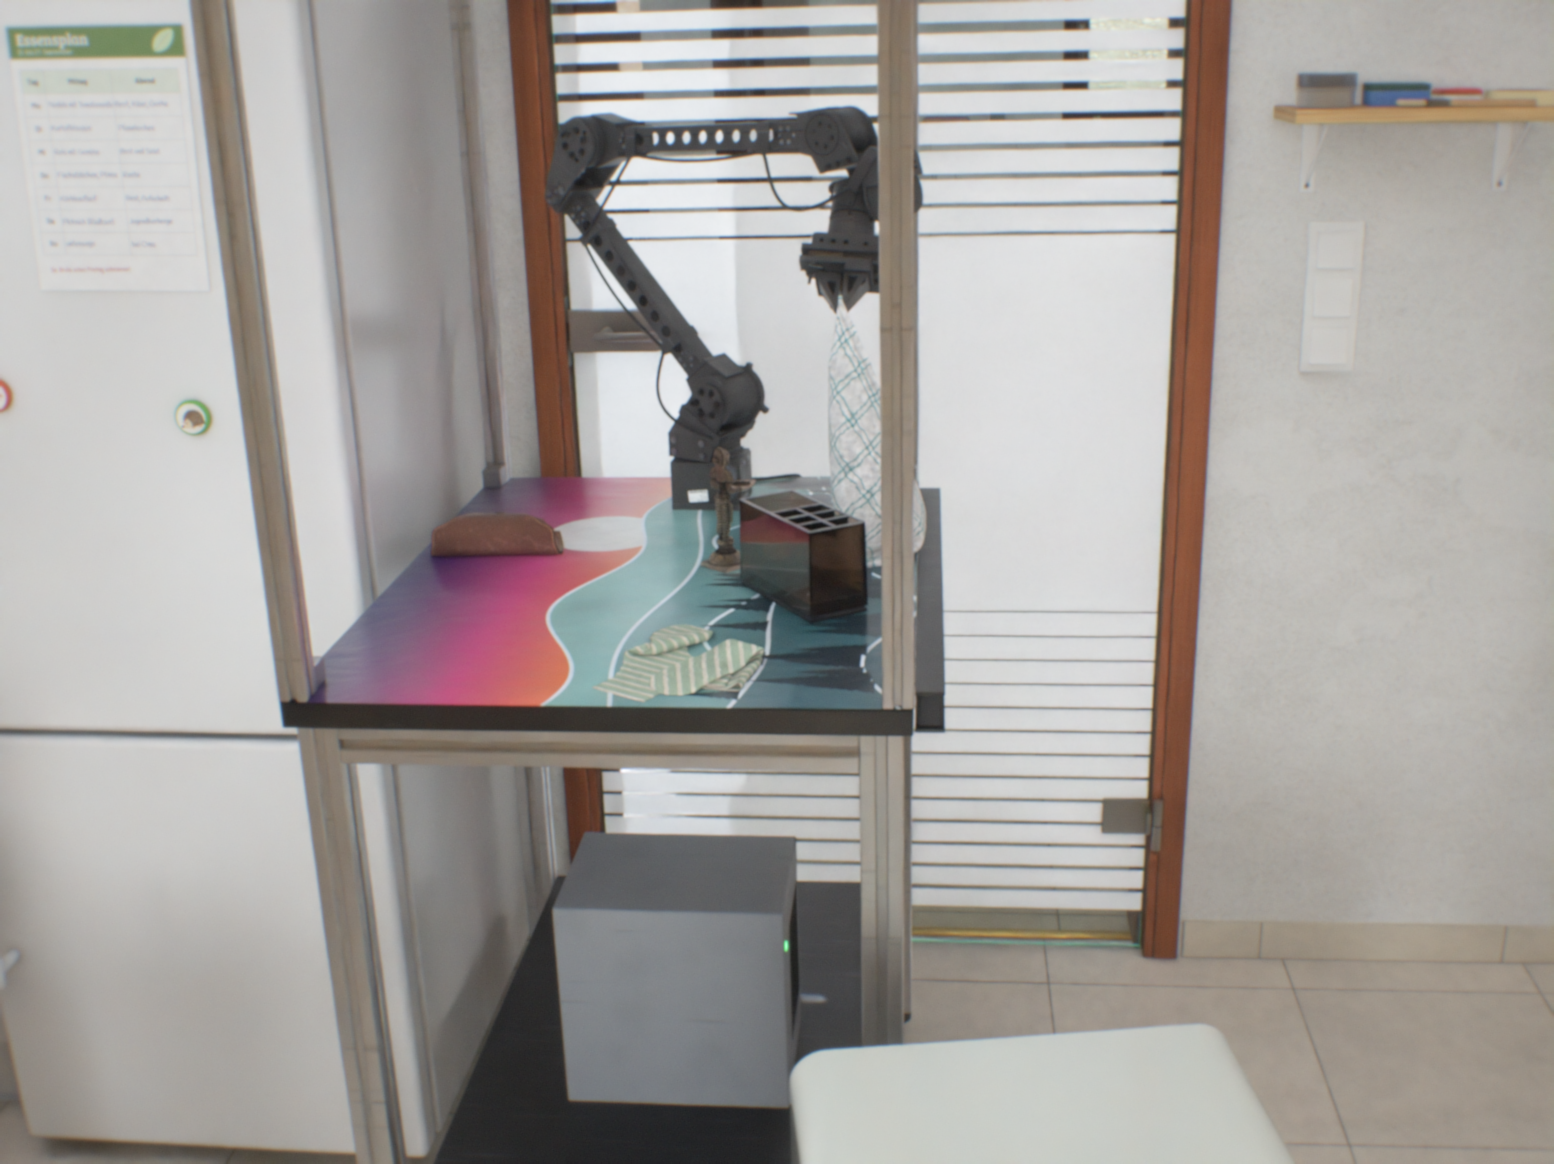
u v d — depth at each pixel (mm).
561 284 2483
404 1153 1843
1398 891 2687
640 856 2089
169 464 1949
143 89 1804
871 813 1610
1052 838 2730
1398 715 2588
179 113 1809
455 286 2367
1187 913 2737
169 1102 2260
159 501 1966
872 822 1613
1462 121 2153
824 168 1969
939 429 2523
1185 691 2595
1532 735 2577
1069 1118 1460
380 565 2054
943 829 2744
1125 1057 1544
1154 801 2649
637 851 2102
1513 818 2626
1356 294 2375
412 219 2170
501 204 2463
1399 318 2389
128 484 1963
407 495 2158
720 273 2478
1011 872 2758
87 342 1909
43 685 2064
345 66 1916
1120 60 2323
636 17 2368
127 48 1791
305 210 1834
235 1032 2210
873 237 1942
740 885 2011
